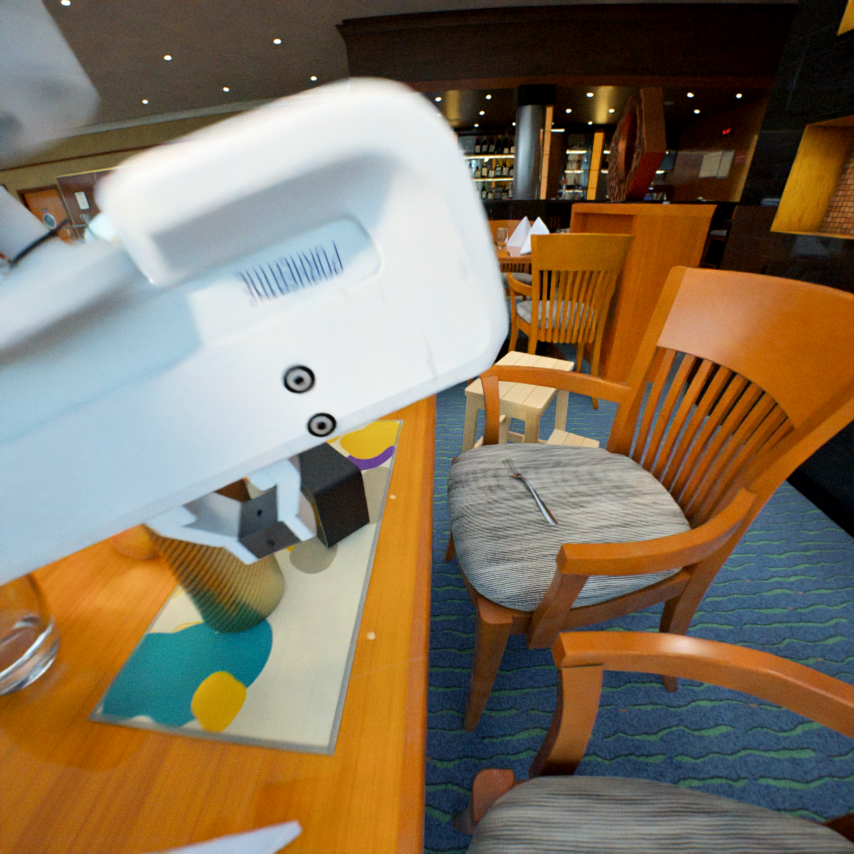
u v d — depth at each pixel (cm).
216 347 8.0
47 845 15.7
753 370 58.2
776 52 348.5
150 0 286.7
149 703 21.3
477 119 525.9
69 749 19.2
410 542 32.9
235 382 8.5
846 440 114.2
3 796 17.2
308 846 16.0
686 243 183.6
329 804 17.4
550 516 68.3
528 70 374.6
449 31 360.3
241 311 7.9
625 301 201.8
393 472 41.8
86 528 9.4
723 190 481.4
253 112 596.6
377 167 6.5
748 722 73.7
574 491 74.3
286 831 15.7
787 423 49.1
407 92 390.5
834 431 41.7
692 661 30.8
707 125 500.9
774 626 91.5
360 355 9.2
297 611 27.0
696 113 480.1
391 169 6.6
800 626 90.7
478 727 77.7
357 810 17.2
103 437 8.2
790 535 117.2
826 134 122.6
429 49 369.4
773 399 54.1
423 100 421.8
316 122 5.6
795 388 49.6
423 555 31.6
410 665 23.6
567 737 35.6
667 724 75.1
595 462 82.4
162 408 8.3
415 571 30.2
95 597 28.2
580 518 67.8
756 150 144.8
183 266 6.8
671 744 71.9
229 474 10.0
